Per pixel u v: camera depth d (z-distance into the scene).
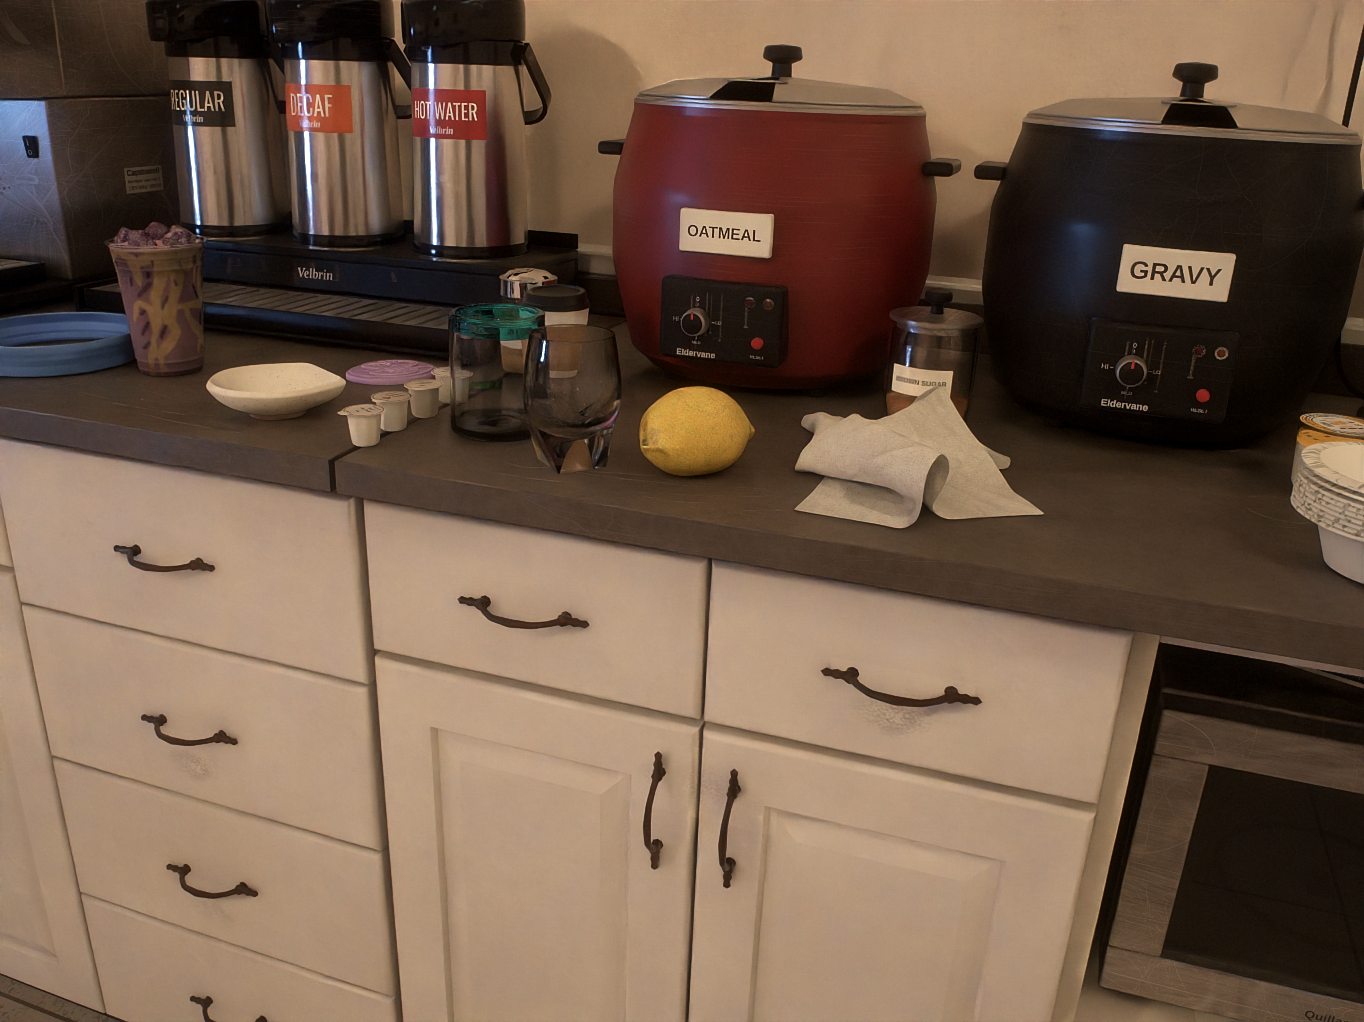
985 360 1.367
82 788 1.239
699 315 1.078
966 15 1.294
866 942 0.956
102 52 1.460
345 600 1.019
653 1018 1.067
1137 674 0.821
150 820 1.218
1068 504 0.902
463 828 1.066
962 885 0.906
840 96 1.056
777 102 1.064
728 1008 1.032
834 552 0.813
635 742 0.965
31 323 1.257
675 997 1.049
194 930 1.259
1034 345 1.054
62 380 1.131
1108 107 0.986
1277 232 0.931
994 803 0.871
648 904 1.021
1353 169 0.967
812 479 0.934
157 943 1.290
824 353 1.122
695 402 0.892
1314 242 0.941
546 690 0.991
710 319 1.092
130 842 1.243
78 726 1.205
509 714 1.000
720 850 0.933
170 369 1.154
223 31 1.363
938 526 0.845
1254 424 1.019
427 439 0.994
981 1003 0.938
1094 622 0.766
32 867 1.331
